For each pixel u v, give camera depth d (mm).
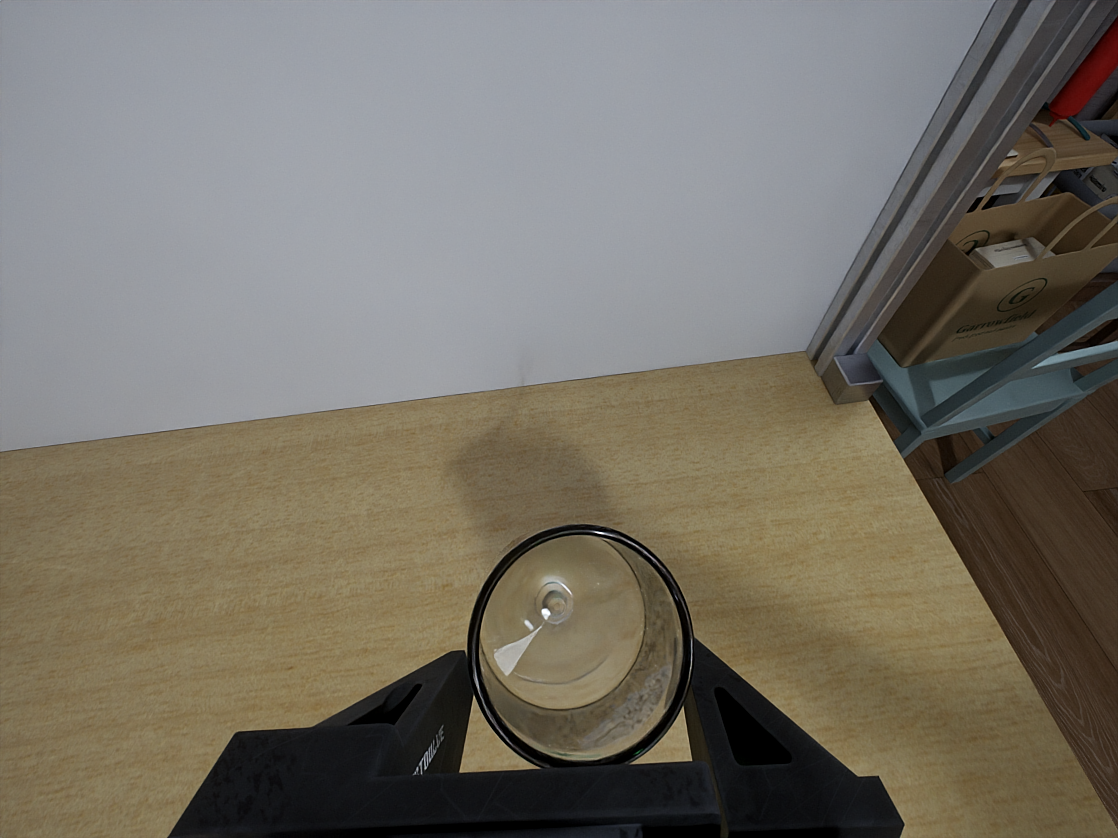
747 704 107
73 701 389
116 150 294
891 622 380
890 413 1052
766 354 539
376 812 72
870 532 421
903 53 296
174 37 252
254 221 343
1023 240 965
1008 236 984
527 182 340
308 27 255
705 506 445
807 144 338
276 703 378
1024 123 302
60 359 433
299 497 481
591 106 302
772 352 537
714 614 392
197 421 532
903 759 331
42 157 293
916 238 371
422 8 253
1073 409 1455
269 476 498
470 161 323
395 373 499
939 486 1347
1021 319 975
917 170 349
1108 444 1383
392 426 523
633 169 340
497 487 472
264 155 306
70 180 306
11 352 420
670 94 301
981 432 1225
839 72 301
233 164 309
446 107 294
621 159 333
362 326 439
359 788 76
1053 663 1090
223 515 475
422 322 442
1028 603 1163
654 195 359
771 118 320
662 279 429
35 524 485
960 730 338
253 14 248
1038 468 1356
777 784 91
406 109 292
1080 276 891
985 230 953
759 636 381
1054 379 995
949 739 335
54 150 291
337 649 397
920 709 346
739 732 111
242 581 436
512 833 70
